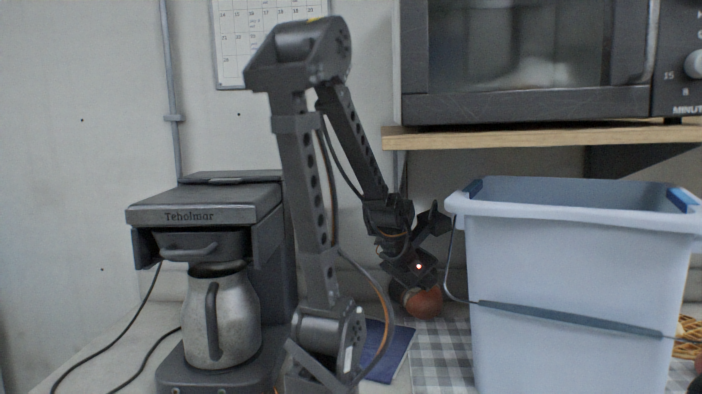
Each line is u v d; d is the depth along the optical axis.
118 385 0.741
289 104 0.453
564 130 0.583
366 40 0.953
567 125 0.709
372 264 1.036
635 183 0.713
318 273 0.535
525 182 0.795
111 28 0.995
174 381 0.681
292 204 0.507
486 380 0.668
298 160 0.477
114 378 0.761
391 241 0.817
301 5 0.945
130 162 1.044
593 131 0.562
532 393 0.637
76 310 1.122
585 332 0.578
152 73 1.004
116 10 0.987
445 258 1.019
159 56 0.996
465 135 0.577
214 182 0.777
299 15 0.949
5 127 1.056
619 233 0.529
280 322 0.845
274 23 0.956
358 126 0.644
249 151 1.015
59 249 1.098
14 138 1.059
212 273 0.786
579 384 0.600
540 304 0.598
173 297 1.069
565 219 0.540
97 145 1.044
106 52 1.005
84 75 1.018
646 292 0.531
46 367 1.158
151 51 0.996
